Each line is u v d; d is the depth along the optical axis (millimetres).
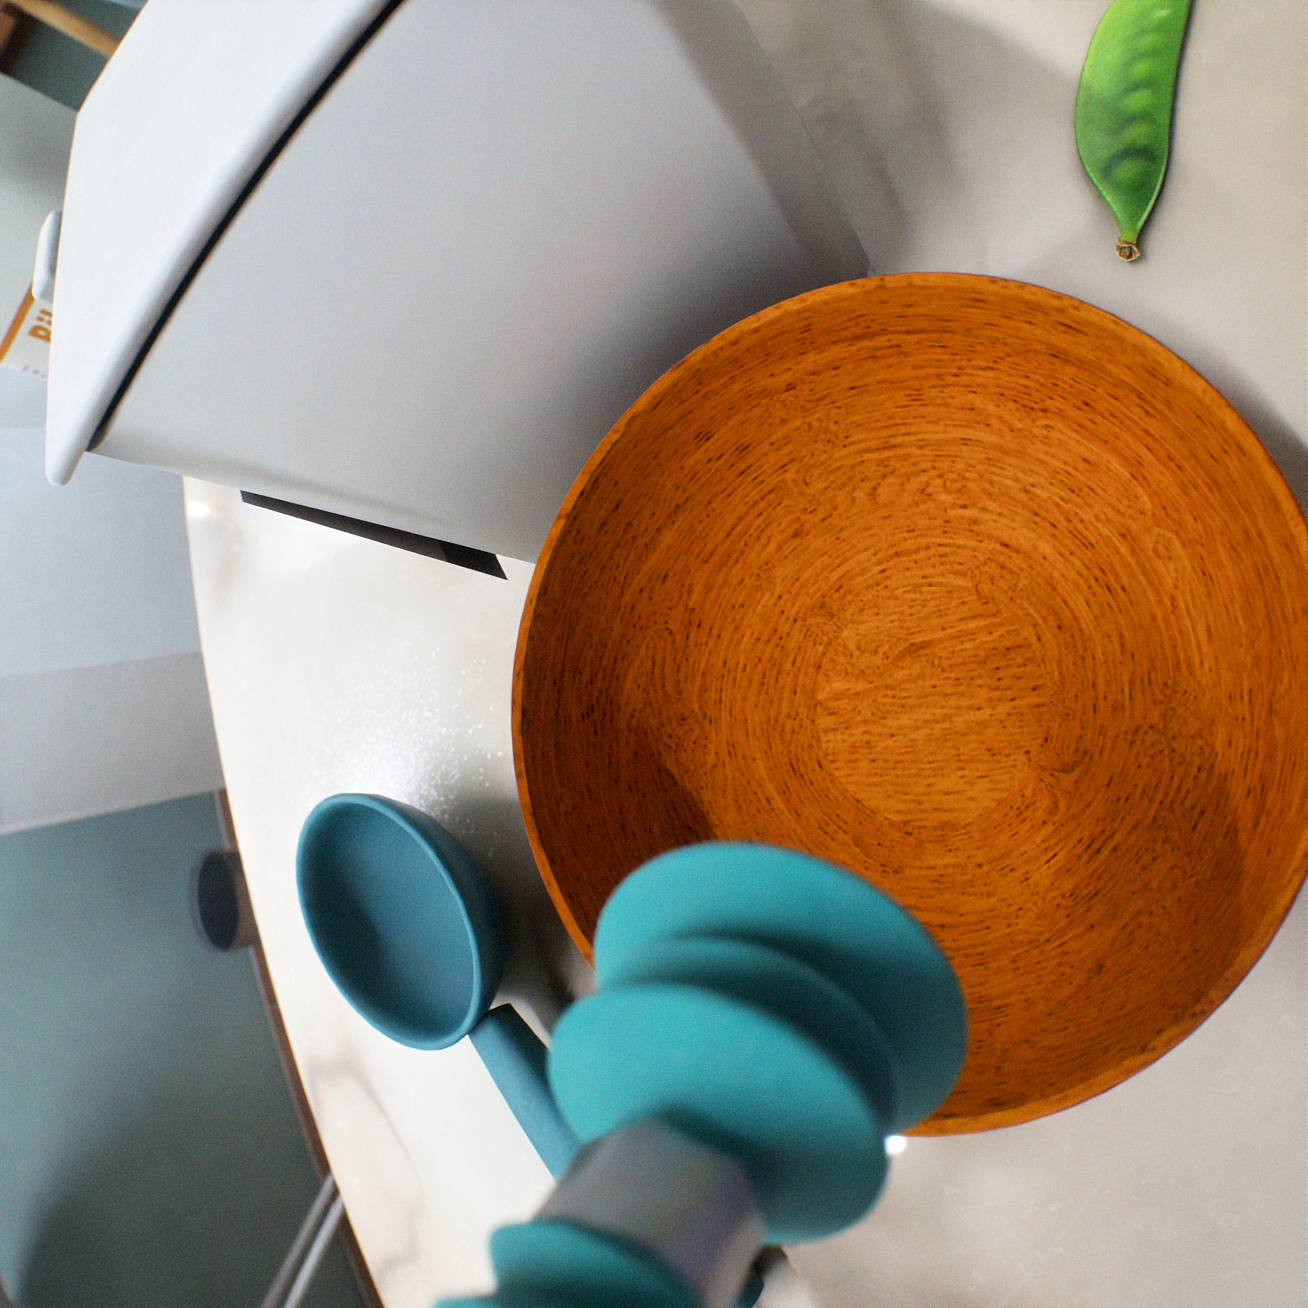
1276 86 113
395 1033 173
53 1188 976
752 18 194
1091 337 90
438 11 70
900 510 137
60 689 962
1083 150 134
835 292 109
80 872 1379
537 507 156
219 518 309
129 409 90
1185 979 75
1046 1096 77
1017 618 129
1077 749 117
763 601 149
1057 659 123
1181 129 125
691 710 148
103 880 1413
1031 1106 77
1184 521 95
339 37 68
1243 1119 97
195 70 93
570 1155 144
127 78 127
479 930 163
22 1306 693
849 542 143
